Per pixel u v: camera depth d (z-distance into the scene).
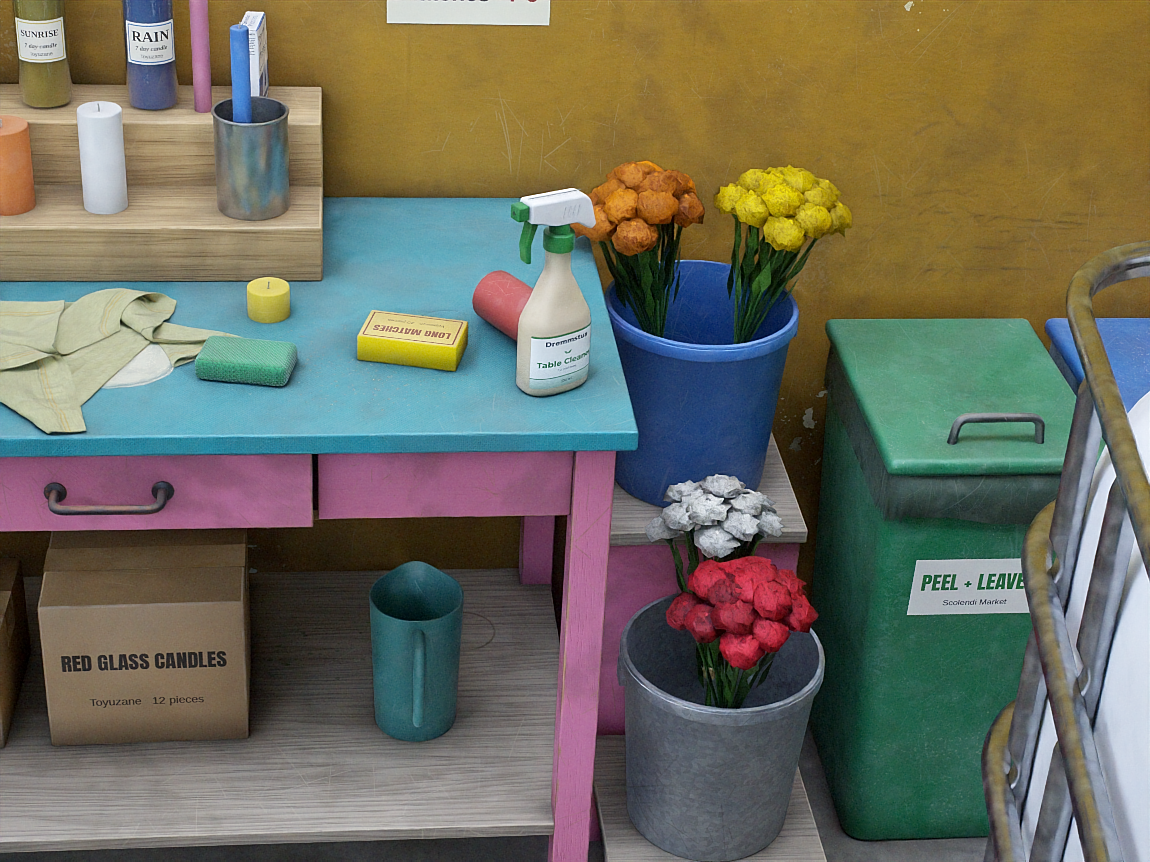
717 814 2.405
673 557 2.444
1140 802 1.332
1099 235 2.730
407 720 2.510
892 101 2.598
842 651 2.702
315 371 2.183
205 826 2.377
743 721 2.313
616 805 2.533
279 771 2.468
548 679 2.653
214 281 2.356
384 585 2.512
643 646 2.491
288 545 2.849
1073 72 2.604
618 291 2.528
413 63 2.505
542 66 2.524
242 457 2.098
